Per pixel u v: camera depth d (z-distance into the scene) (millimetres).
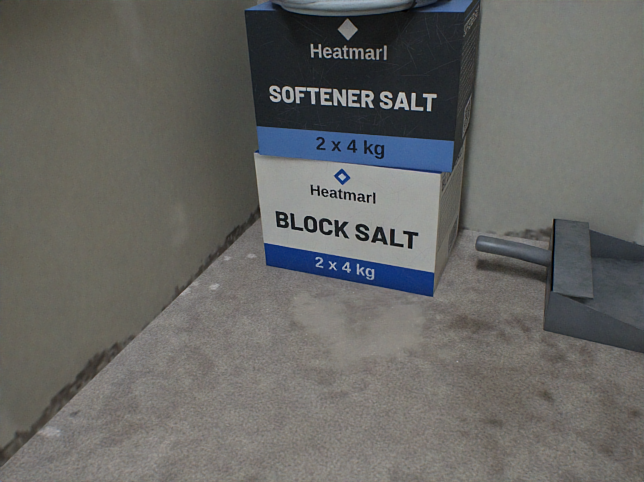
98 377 735
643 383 686
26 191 595
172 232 844
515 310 818
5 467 620
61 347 675
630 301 820
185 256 885
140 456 624
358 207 826
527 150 914
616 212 908
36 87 587
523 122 896
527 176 935
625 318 788
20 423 636
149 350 776
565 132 879
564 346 748
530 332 775
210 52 862
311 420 658
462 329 786
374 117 752
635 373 700
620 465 589
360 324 805
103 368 749
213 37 864
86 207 677
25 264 608
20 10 556
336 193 829
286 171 843
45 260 633
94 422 670
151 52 740
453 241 966
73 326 688
